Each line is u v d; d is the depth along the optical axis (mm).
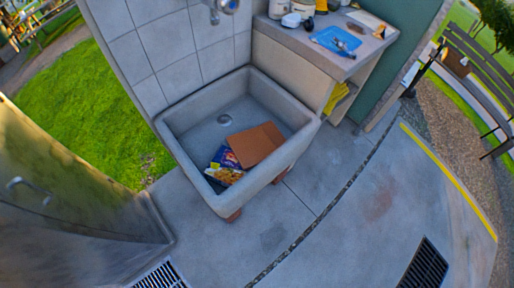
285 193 1108
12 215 163
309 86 595
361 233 983
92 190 508
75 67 1768
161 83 539
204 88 669
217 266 895
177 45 483
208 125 770
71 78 1659
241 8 527
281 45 578
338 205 1073
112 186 688
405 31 649
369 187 1129
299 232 996
